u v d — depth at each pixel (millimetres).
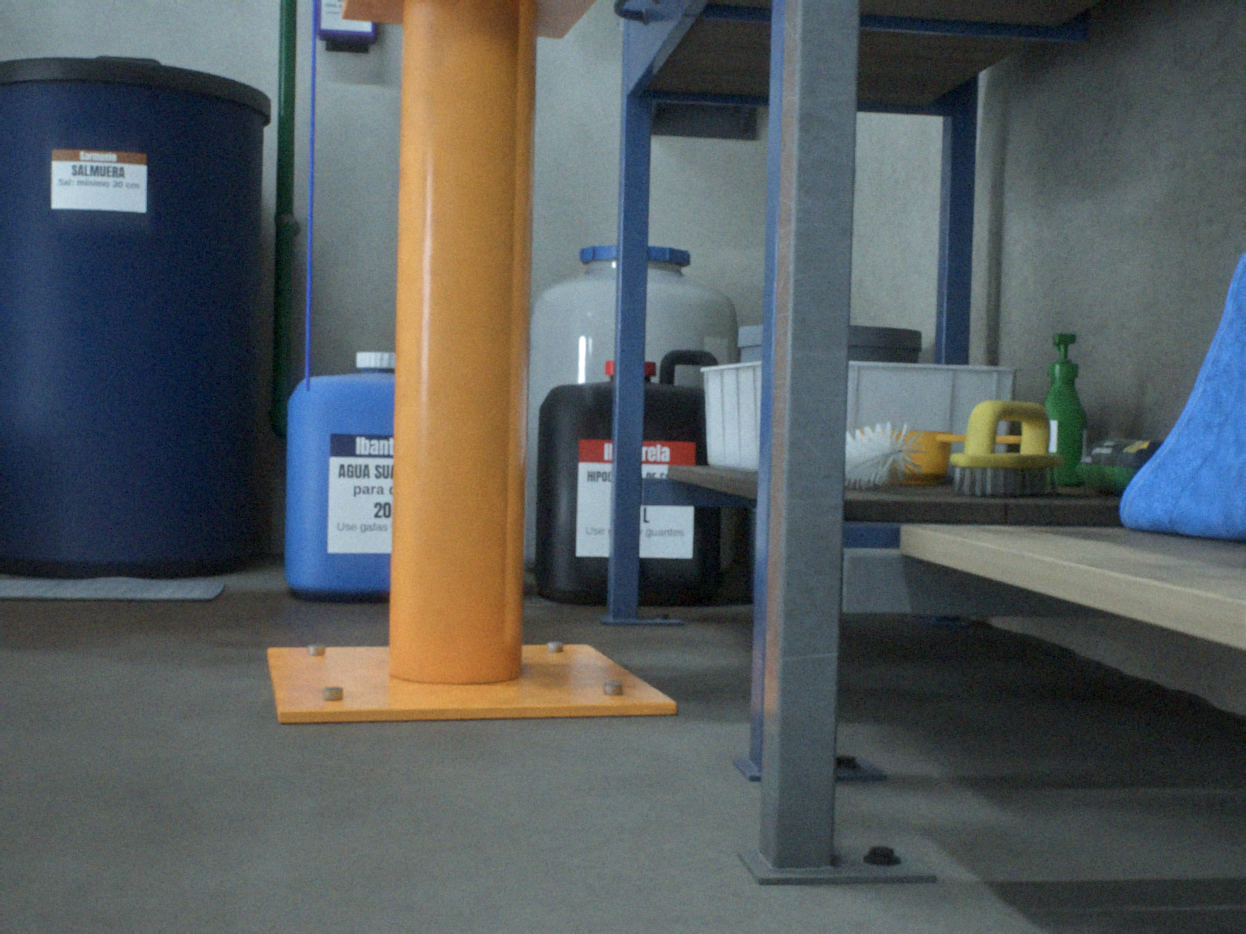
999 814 1092
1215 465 850
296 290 2893
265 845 965
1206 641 1567
